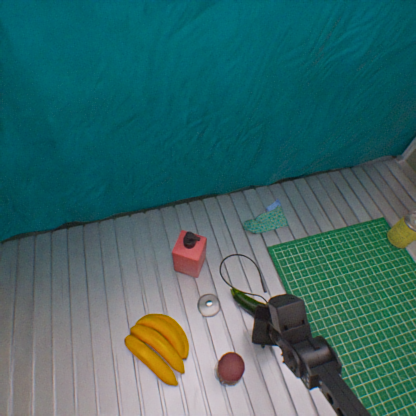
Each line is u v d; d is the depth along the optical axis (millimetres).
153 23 572
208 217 1043
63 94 636
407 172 1191
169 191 1012
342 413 464
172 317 848
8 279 889
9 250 940
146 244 971
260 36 650
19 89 600
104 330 821
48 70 586
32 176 800
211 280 925
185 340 788
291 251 974
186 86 708
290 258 960
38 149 734
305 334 595
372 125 1021
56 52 569
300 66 741
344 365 792
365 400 749
